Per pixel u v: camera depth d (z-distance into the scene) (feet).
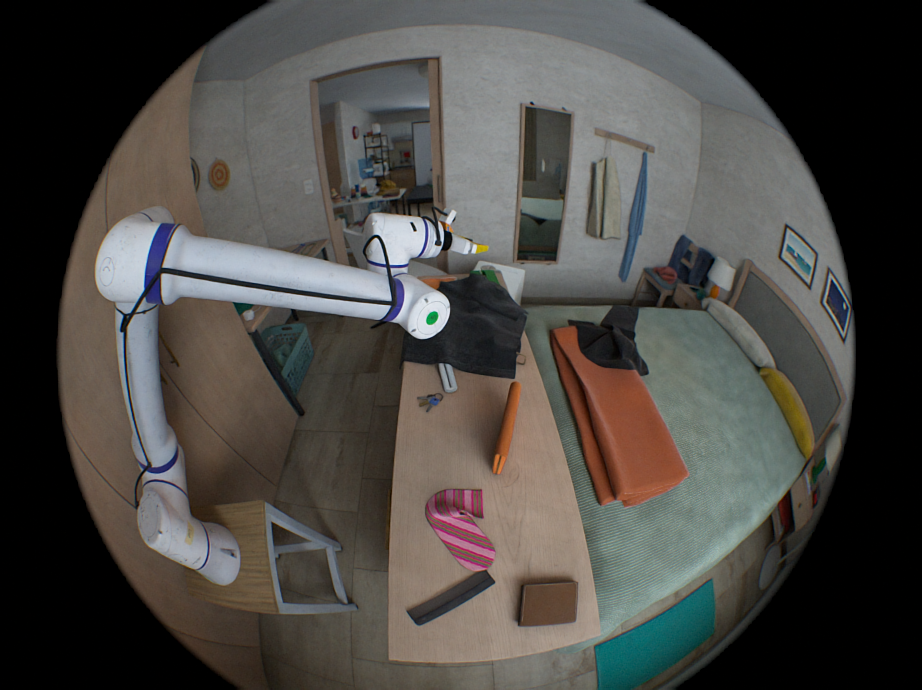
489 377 2.611
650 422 2.610
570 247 6.891
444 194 5.890
